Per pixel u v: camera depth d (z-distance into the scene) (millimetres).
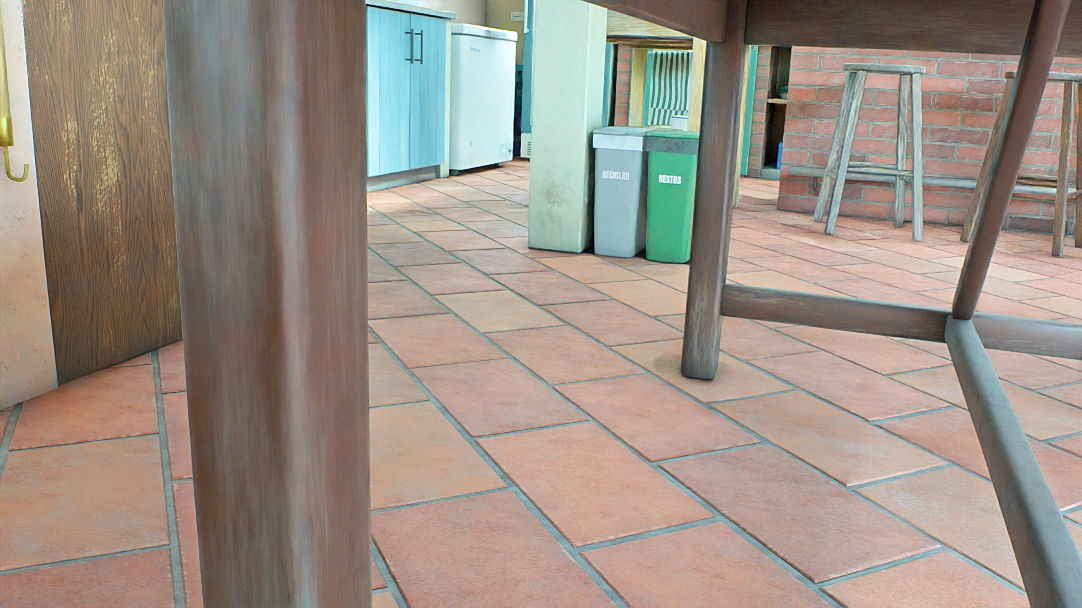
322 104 363
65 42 1464
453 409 1512
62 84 1470
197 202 366
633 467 1311
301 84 348
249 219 359
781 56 5849
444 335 1938
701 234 1645
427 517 1138
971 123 3760
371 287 2343
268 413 378
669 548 1085
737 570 1040
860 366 1840
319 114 361
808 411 1563
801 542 1107
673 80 4201
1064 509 1219
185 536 1063
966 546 1108
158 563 1002
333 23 363
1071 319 2288
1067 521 1185
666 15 1091
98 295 1603
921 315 1556
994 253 3225
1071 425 1533
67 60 1473
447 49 4725
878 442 1434
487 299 2266
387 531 1098
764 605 970
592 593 982
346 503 421
